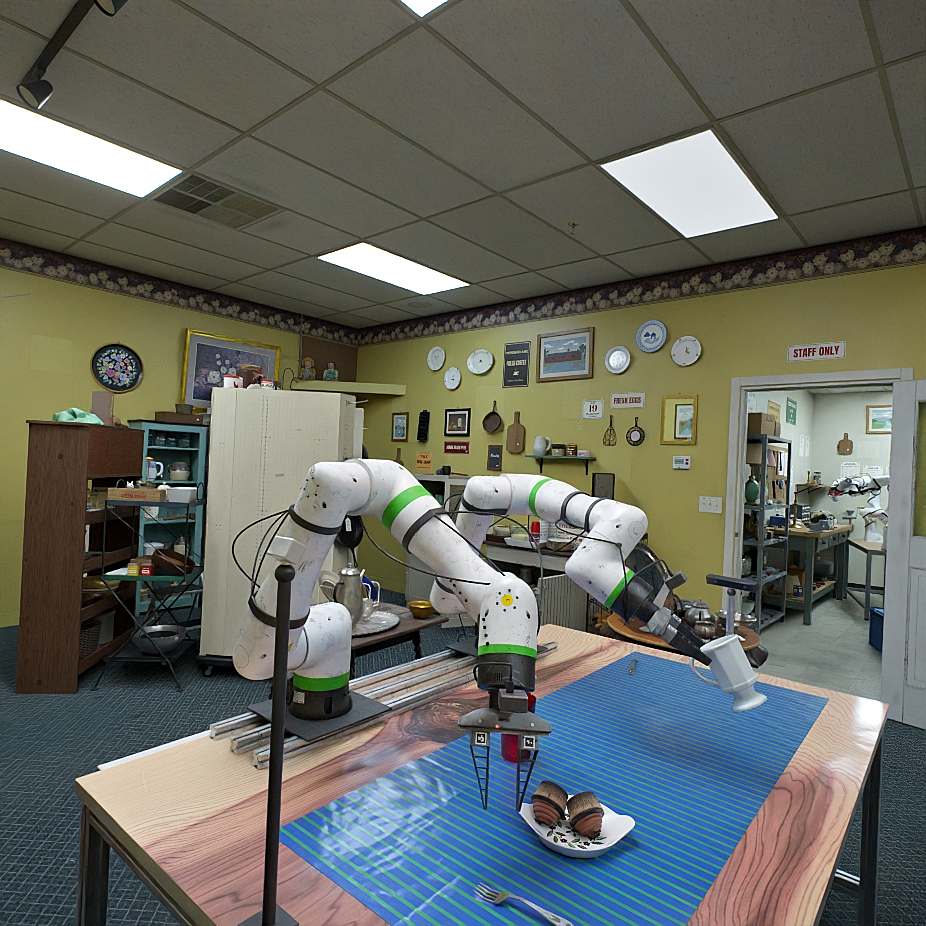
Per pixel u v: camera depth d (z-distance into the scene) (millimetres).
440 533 1273
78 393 4972
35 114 2829
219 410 3748
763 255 4207
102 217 4083
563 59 2304
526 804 1108
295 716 1421
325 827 1059
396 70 2413
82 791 1154
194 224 4136
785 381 4076
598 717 1587
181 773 1218
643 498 4725
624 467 4840
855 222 3628
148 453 5380
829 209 3470
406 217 3856
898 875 2164
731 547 4267
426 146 2981
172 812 1085
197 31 2242
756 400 6234
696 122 2676
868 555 6174
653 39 2170
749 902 921
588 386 5081
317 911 863
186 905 886
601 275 4820
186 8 2122
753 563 5839
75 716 3145
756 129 2709
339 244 4393
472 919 860
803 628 5724
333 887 913
